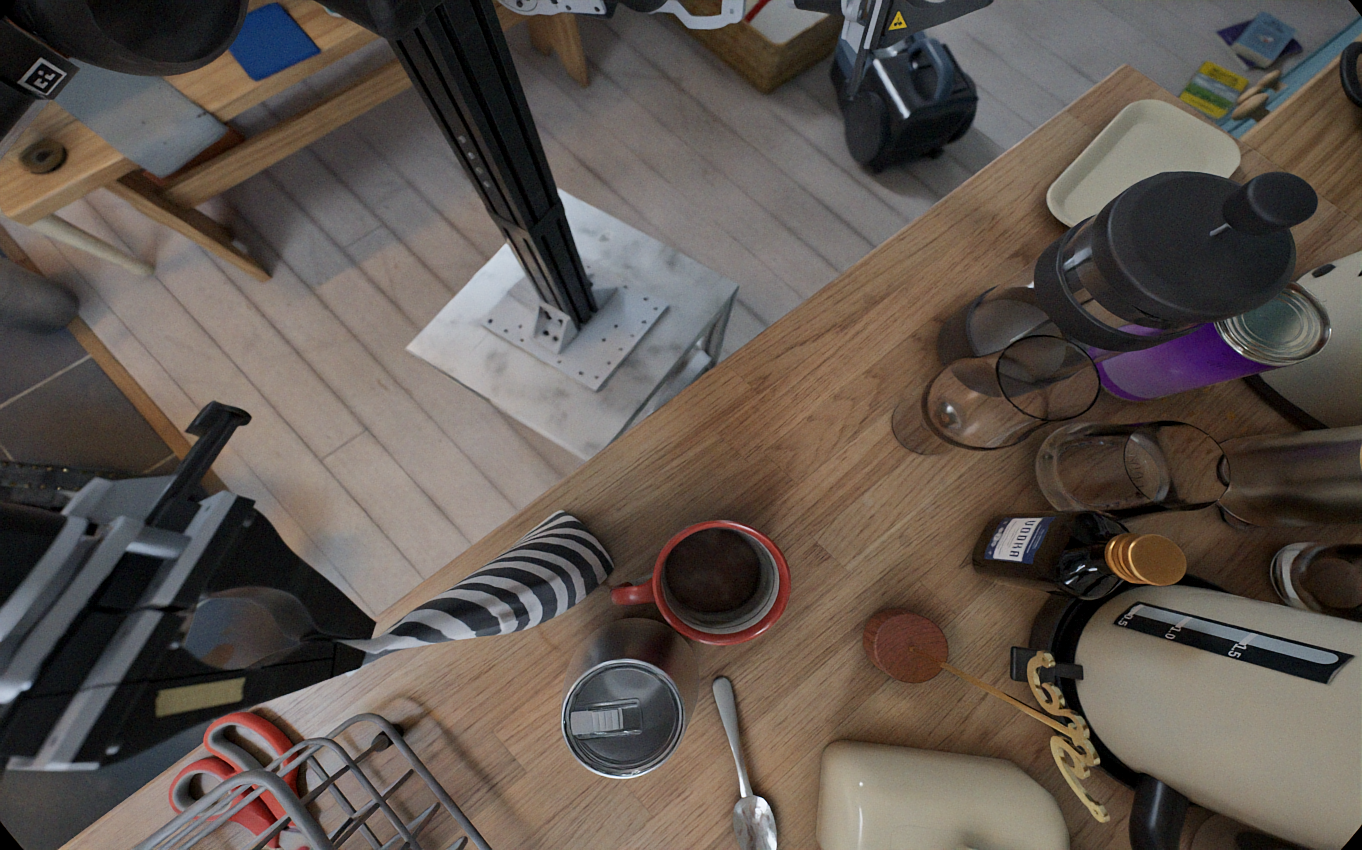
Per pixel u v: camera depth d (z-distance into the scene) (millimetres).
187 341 1392
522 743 379
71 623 151
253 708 381
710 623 360
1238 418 449
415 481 1319
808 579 411
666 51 1651
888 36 409
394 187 1515
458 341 911
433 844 363
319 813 366
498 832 366
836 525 421
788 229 1512
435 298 1437
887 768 346
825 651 398
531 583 307
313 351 1393
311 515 1293
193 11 239
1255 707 269
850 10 404
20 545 135
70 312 1387
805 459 433
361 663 205
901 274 475
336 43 1083
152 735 150
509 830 366
